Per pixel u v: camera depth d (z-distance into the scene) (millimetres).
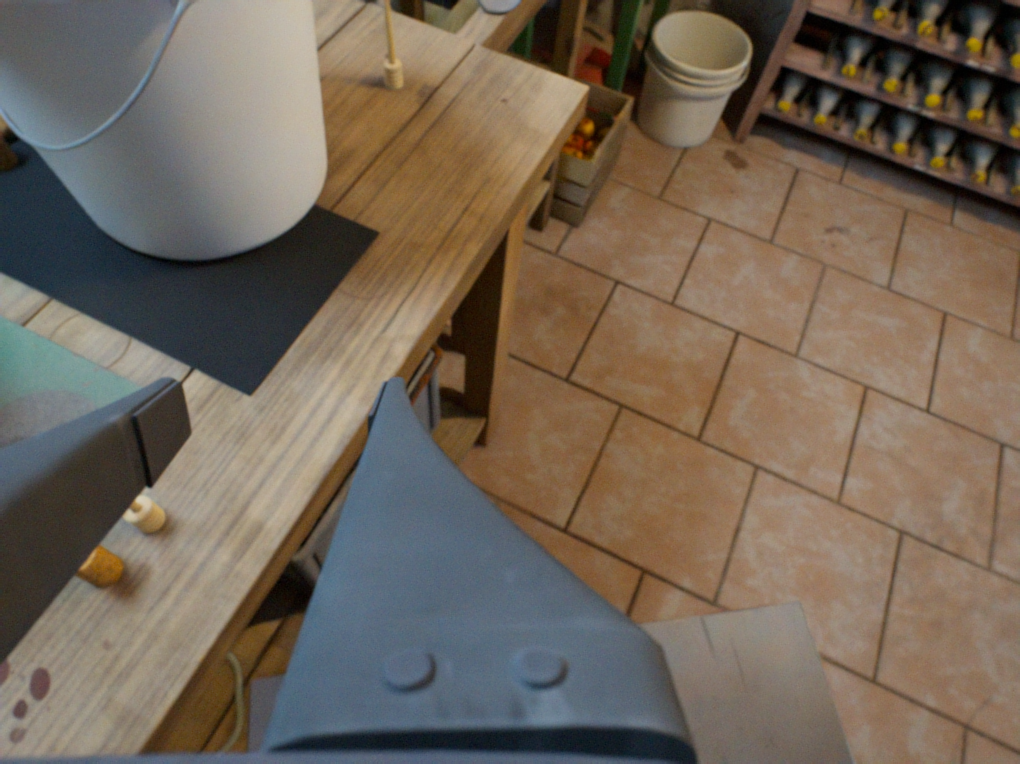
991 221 1954
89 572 441
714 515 1440
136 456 120
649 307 1702
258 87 485
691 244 1819
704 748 511
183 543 489
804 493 1481
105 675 443
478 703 57
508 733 56
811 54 1814
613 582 1352
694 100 1852
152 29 406
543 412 1530
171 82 440
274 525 501
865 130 1823
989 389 1658
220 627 463
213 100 466
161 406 127
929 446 1565
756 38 2080
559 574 75
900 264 1843
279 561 508
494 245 690
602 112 1903
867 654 1321
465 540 80
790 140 2062
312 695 59
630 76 2141
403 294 614
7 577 87
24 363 542
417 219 660
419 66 775
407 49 788
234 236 585
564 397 1554
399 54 783
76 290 585
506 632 65
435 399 1223
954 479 1527
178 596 471
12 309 575
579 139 1798
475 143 719
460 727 55
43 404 521
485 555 77
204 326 578
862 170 2020
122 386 538
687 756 58
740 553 1403
